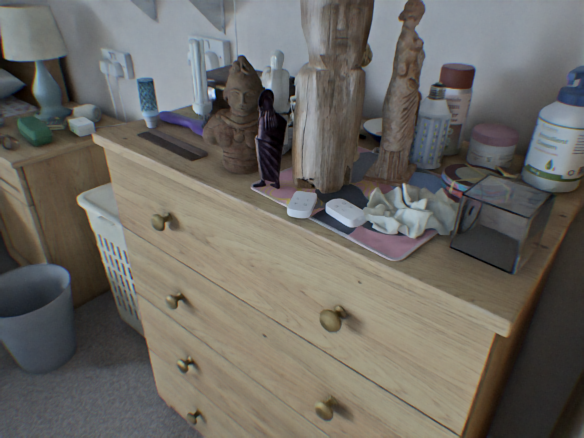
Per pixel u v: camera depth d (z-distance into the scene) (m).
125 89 1.617
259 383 0.861
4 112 1.807
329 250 0.569
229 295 0.800
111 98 1.706
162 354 1.131
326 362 0.689
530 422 1.046
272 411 0.868
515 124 0.812
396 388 0.608
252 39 1.136
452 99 0.748
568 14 0.699
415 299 0.525
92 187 1.560
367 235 0.570
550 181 0.674
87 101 1.841
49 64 1.767
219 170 0.735
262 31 1.105
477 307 0.462
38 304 1.501
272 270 0.686
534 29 0.736
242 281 0.753
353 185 0.690
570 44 0.712
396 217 0.583
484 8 0.771
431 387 0.565
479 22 0.784
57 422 1.275
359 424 0.697
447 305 0.484
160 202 0.829
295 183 0.675
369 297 0.573
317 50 0.566
